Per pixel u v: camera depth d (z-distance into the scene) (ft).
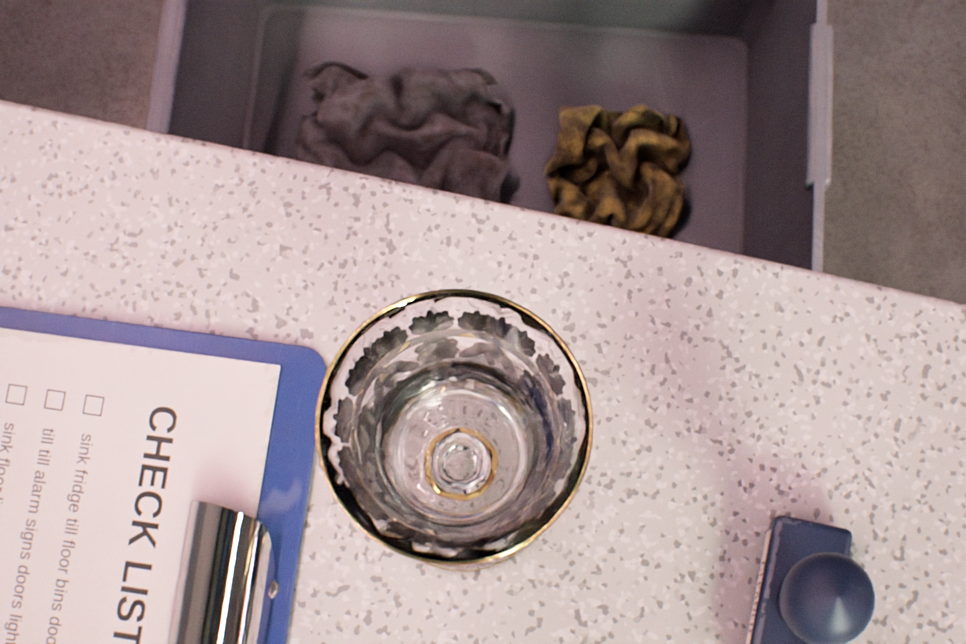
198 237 1.904
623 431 1.851
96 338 1.862
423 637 1.792
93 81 5.026
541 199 4.922
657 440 1.849
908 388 1.865
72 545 1.799
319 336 1.876
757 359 1.873
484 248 1.903
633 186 4.842
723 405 1.859
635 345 1.876
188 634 1.753
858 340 1.879
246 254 1.899
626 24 5.028
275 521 1.812
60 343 1.856
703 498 1.833
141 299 1.885
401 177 4.764
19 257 1.897
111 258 1.897
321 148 4.819
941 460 1.845
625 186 4.843
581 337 1.877
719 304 1.888
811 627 1.569
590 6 4.931
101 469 1.821
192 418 1.836
